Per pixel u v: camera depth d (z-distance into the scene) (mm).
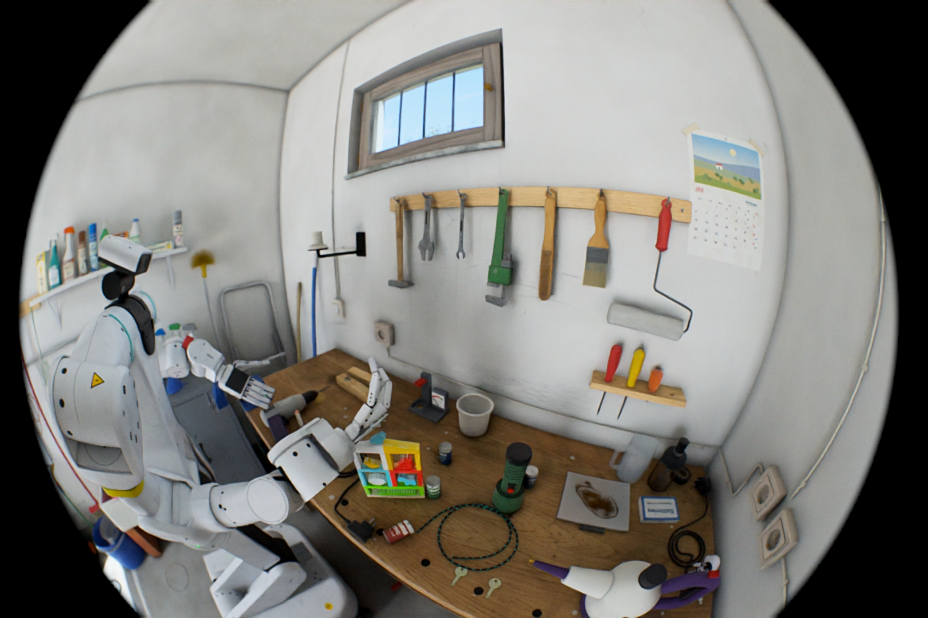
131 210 508
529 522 443
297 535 662
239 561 389
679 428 510
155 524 106
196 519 175
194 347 474
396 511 470
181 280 885
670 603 143
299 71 899
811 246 165
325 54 814
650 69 324
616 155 460
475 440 713
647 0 200
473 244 722
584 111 460
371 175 861
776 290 300
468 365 841
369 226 927
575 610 223
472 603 267
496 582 308
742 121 236
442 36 552
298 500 294
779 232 265
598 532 383
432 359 921
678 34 219
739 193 313
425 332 905
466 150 635
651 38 273
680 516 349
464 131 675
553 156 540
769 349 324
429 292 850
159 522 116
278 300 1482
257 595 299
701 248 409
